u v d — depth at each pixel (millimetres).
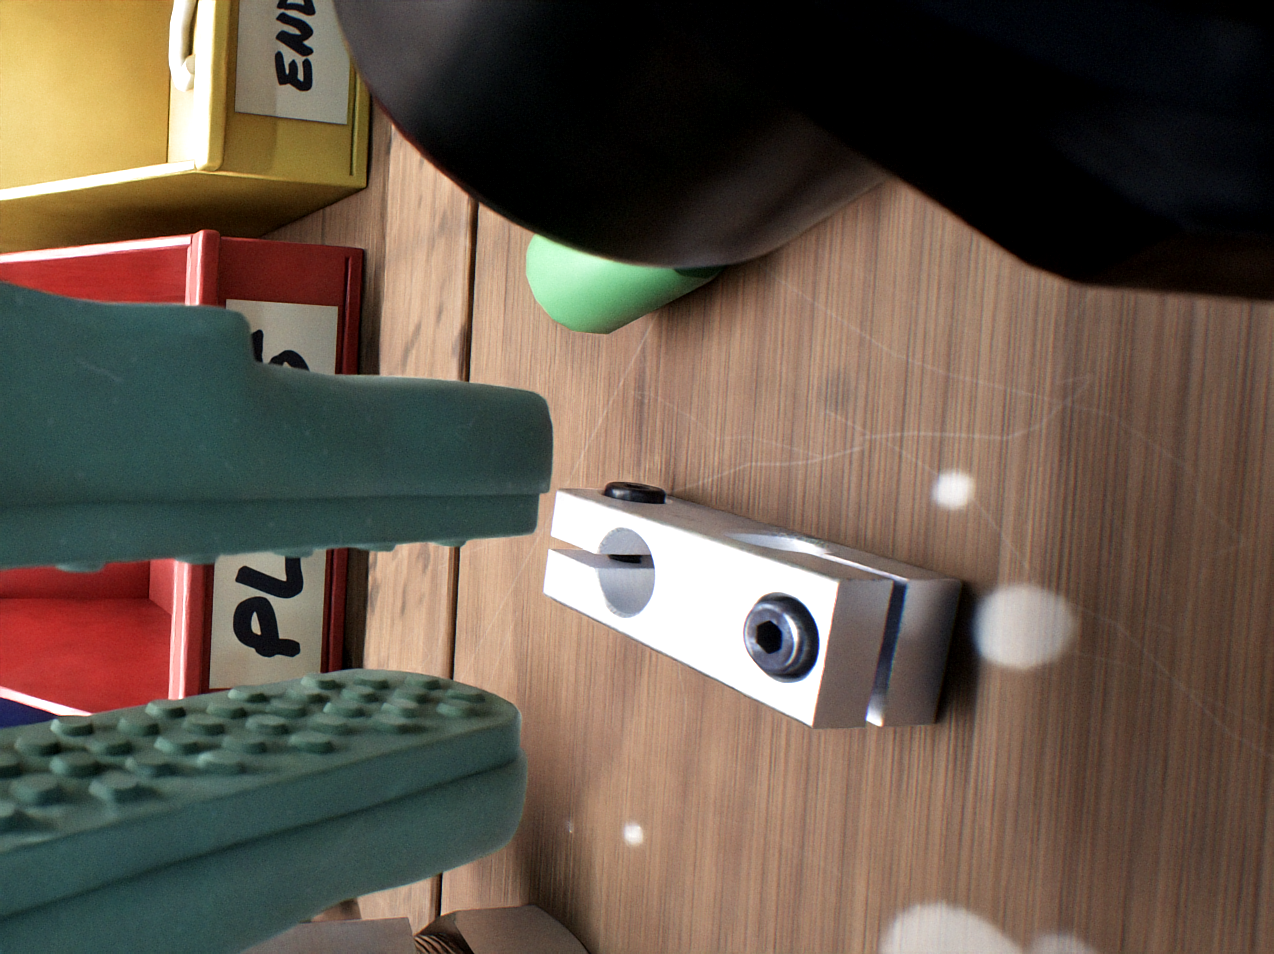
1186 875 82
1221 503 81
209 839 60
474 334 185
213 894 59
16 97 370
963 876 99
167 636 324
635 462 144
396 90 55
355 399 66
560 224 54
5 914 52
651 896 139
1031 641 94
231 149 221
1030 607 94
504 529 76
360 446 65
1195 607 82
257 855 62
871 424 110
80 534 53
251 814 62
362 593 225
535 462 77
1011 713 95
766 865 121
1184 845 82
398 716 76
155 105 381
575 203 52
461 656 186
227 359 57
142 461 54
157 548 56
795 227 54
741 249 55
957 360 101
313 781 65
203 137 213
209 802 60
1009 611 96
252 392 58
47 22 371
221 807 60
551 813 160
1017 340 96
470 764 76
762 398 124
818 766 115
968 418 100
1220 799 80
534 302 168
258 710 78
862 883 109
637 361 145
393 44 54
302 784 65
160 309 54
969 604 99
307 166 225
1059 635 92
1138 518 86
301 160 224
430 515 71
